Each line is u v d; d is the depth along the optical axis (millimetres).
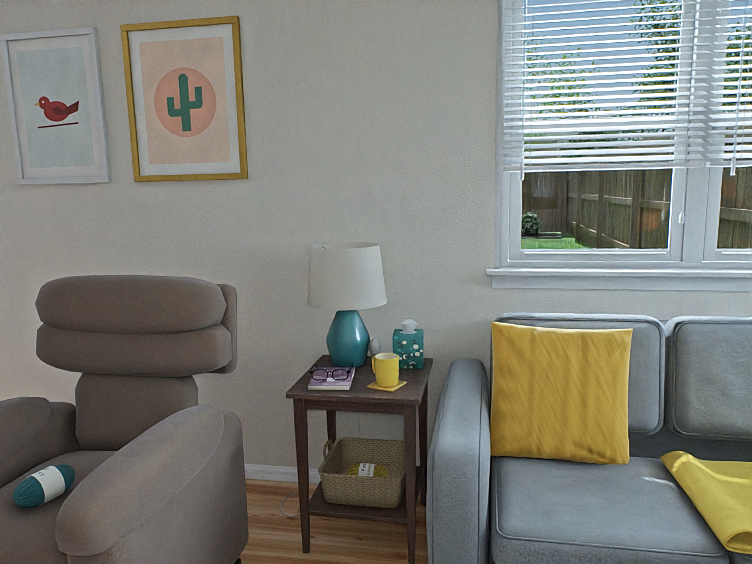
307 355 2417
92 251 2524
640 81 1994
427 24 2116
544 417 1738
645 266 2161
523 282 2192
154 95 2342
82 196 2489
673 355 1835
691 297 2102
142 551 1352
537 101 2072
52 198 2518
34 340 2655
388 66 2165
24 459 1778
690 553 1335
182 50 2290
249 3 2222
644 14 1981
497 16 2068
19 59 2426
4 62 2428
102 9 2335
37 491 1485
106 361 1857
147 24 2286
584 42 2037
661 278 2098
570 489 1608
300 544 2082
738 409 1771
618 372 1728
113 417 1888
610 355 1740
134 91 2355
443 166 2188
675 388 1833
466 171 2176
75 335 1875
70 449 1975
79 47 2368
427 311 2292
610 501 1539
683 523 1425
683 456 1658
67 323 1854
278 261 2373
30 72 2426
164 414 1859
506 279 2202
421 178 2211
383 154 2222
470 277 2238
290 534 2143
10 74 2437
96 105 2383
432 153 2188
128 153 2417
